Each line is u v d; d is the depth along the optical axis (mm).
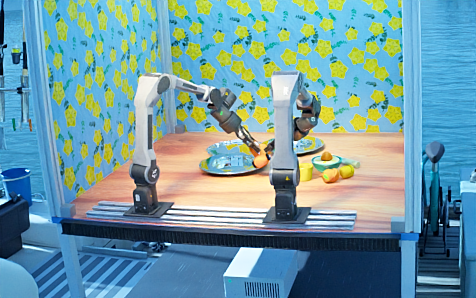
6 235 3131
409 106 1739
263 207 2047
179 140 2878
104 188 2252
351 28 2826
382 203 2041
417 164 1763
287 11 2854
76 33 2183
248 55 2917
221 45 2928
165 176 2379
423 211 3596
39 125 1923
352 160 2420
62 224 1943
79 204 2091
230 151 2679
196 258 2817
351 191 2163
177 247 2935
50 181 1965
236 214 1946
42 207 3656
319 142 2685
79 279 2043
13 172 3717
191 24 2931
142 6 2743
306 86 2903
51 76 2018
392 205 2020
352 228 1839
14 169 3724
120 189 2241
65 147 2096
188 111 3011
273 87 1889
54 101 2034
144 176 1927
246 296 2430
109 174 2412
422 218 3563
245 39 2906
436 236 3358
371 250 1798
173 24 2944
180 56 2967
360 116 2891
